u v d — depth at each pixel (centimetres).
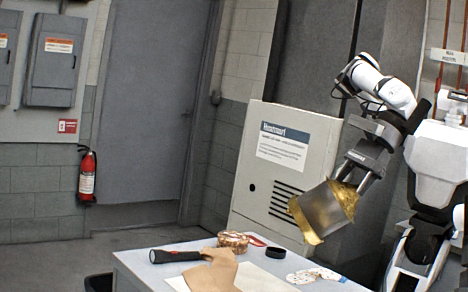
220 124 373.7
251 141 241.1
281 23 228.5
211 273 114.2
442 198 122.0
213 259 121.7
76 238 312.3
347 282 122.2
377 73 112.8
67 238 306.8
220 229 373.0
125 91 322.2
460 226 86.8
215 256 122.0
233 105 361.8
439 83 217.7
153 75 335.5
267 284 114.4
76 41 265.1
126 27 308.5
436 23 230.0
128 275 110.4
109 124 319.7
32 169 276.5
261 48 338.3
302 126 214.8
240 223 247.1
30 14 246.5
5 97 241.2
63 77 265.5
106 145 322.1
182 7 336.7
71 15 267.1
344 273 223.3
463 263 80.6
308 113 212.0
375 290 260.1
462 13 216.3
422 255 130.2
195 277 110.1
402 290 135.8
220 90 374.1
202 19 352.9
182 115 356.6
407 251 134.1
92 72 291.7
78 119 291.2
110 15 287.9
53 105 266.3
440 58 215.4
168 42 336.9
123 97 322.3
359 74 115.4
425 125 126.2
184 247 131.0
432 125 124.9
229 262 122.3
